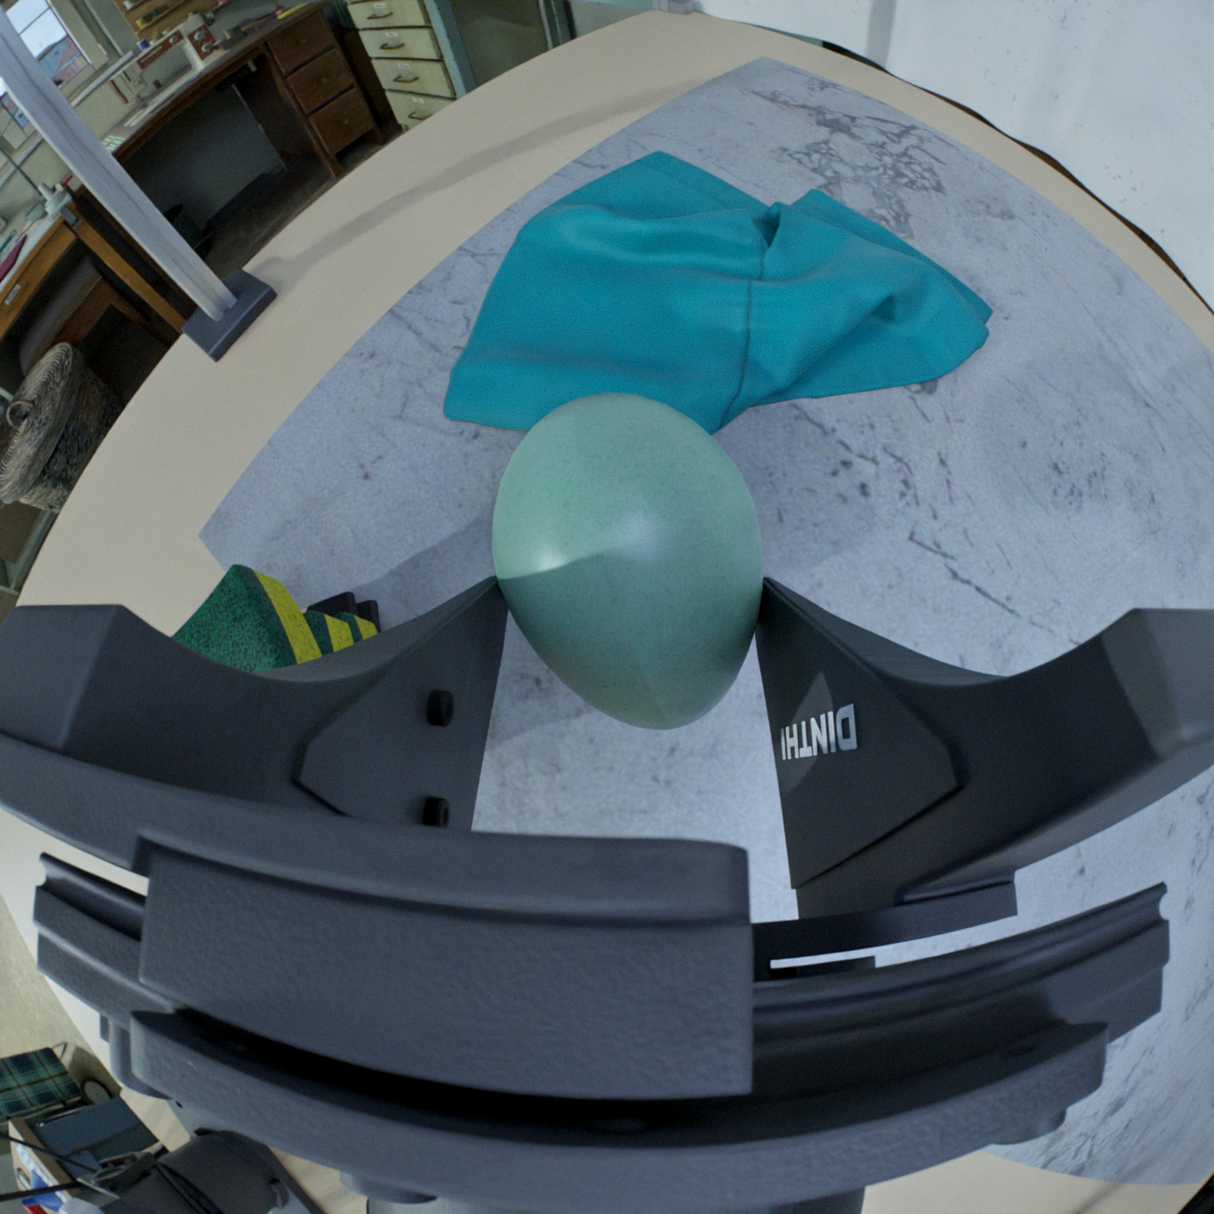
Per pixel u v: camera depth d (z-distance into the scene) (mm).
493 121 335
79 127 114
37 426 921
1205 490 222
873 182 287
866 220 276
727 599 116
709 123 310
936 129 300
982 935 198
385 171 334
